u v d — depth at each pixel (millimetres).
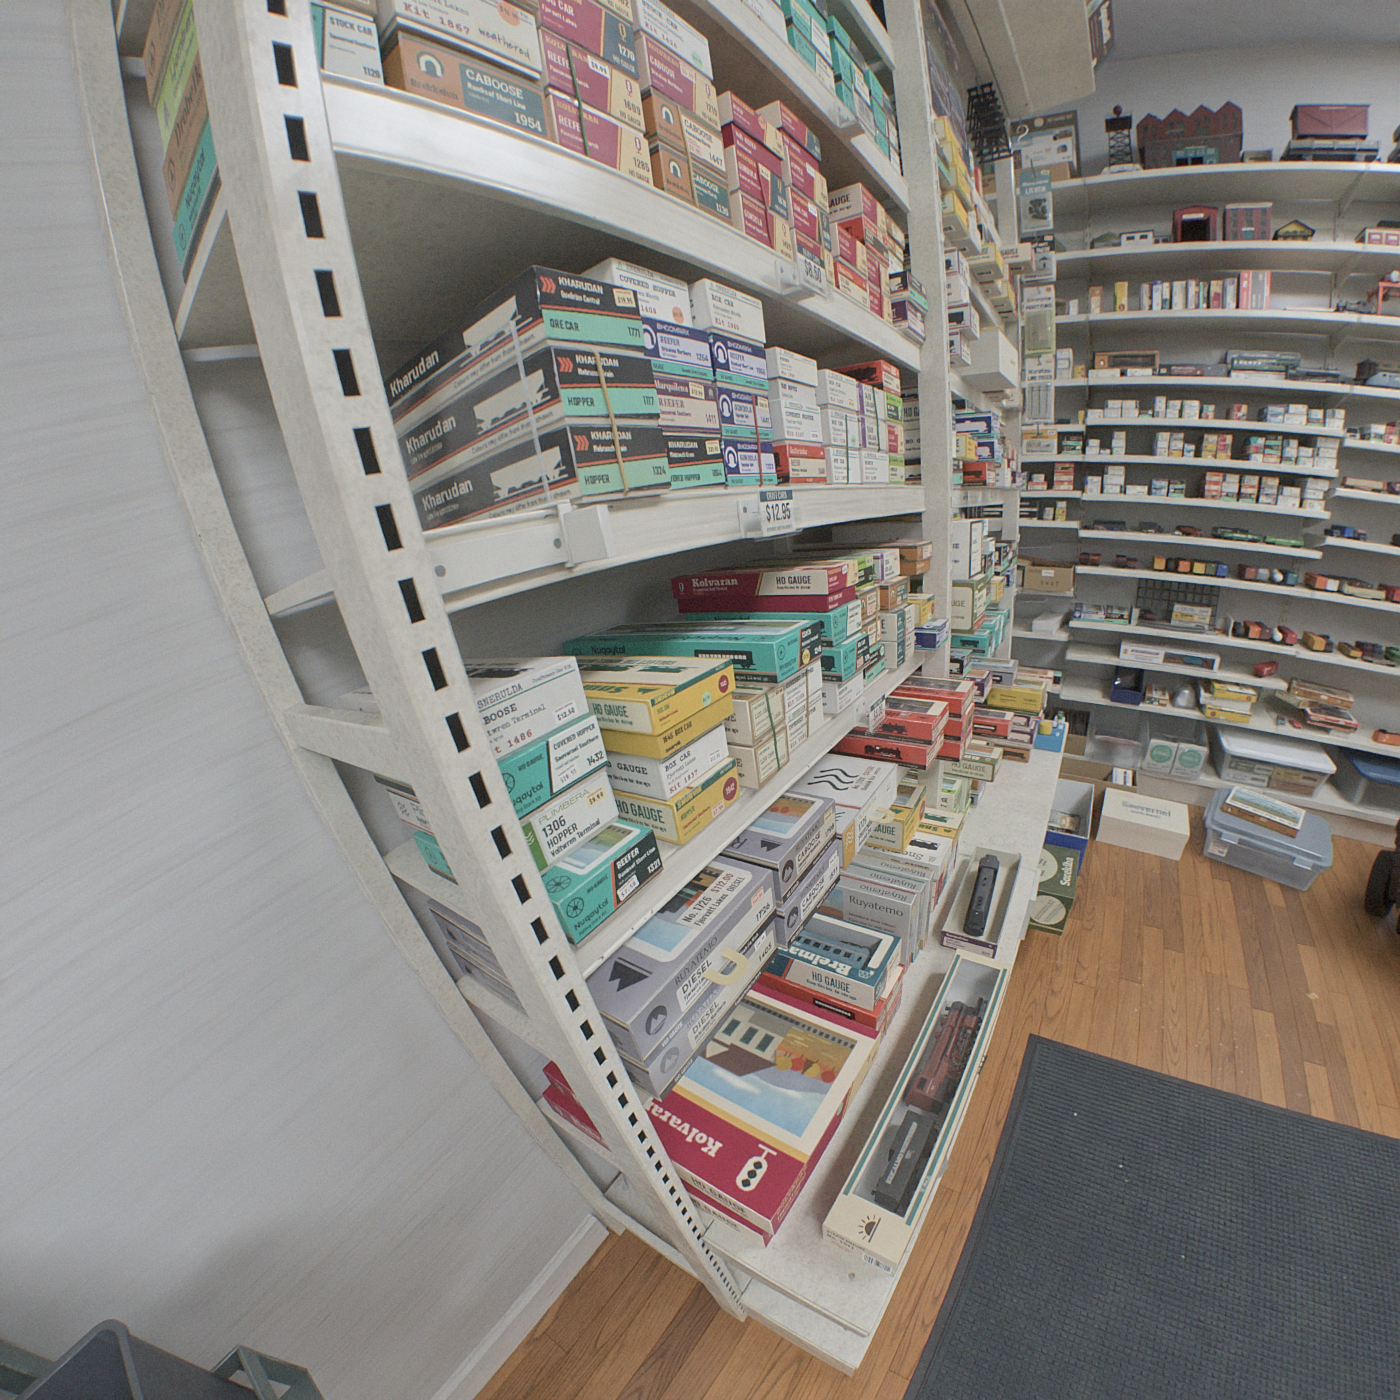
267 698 331
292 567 343
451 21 113
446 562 208
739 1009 666
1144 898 1435
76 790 253
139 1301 290
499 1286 688
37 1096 239
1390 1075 816
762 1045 616
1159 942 1288
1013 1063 1086
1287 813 1377
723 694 388
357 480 146
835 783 696
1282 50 591
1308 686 1507
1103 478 1684
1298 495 1207
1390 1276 534
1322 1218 654
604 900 329
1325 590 1295
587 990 301
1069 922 1409
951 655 1027
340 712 286
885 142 426
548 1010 287
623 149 207
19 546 192
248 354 264
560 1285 797
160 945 313
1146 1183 809
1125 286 1156
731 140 264
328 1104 449
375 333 308
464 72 131
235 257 166
